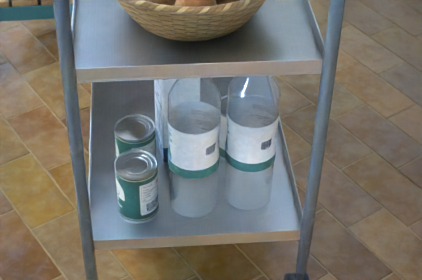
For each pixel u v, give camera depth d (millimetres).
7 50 2188
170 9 1182
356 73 2134
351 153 1898
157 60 1244
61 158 1868
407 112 2017
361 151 1904
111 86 1791
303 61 1215
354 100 2048
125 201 1459
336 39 1182
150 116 1716
